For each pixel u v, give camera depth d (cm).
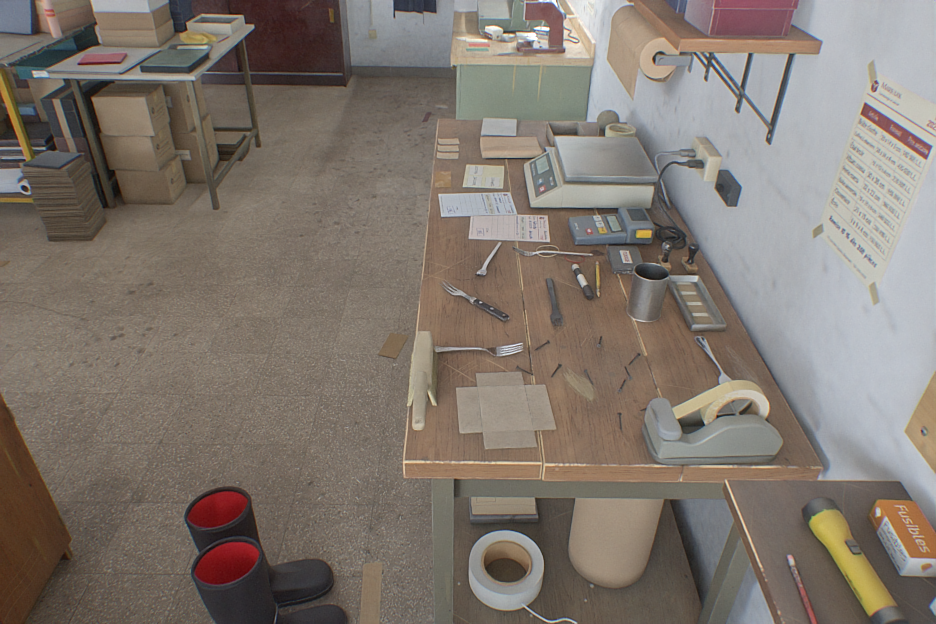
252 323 290.8
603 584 164.7
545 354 137.9
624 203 190.5
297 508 210.8
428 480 220.8
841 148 113.5
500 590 157.5
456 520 180.9
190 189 400.3
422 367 124.1
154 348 275.6
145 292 309.4
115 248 341.9
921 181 93.4
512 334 143.3
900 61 98.4
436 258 168.9
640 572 165.2
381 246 347.4
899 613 76.5
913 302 94.9
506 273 163.5
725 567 137.4
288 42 552.2
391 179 416.1
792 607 80.7
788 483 96.5
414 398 115.9
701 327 144.4
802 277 125.9
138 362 268.2
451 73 596.6
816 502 88.7
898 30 98.9
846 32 112.4
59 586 187.8
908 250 96.1
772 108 139.0
